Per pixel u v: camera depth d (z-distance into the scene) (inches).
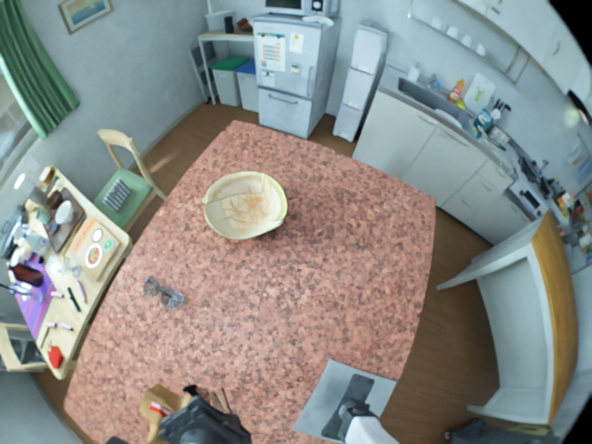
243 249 24.25
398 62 43.11
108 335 19.72
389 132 47.90
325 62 48.59
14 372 25.40
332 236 24.67
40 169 34.80
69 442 22.52
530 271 22.99
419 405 35.35
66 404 14.24
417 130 42.18
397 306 20.87
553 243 16.27
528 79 15.39
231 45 67.63
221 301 21.86
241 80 68.10
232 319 21.06
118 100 49.28
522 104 22.70
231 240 24.74
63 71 26.94
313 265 23.30
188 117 80.90
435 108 43.17
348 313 20.95
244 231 24.55
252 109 79.79
